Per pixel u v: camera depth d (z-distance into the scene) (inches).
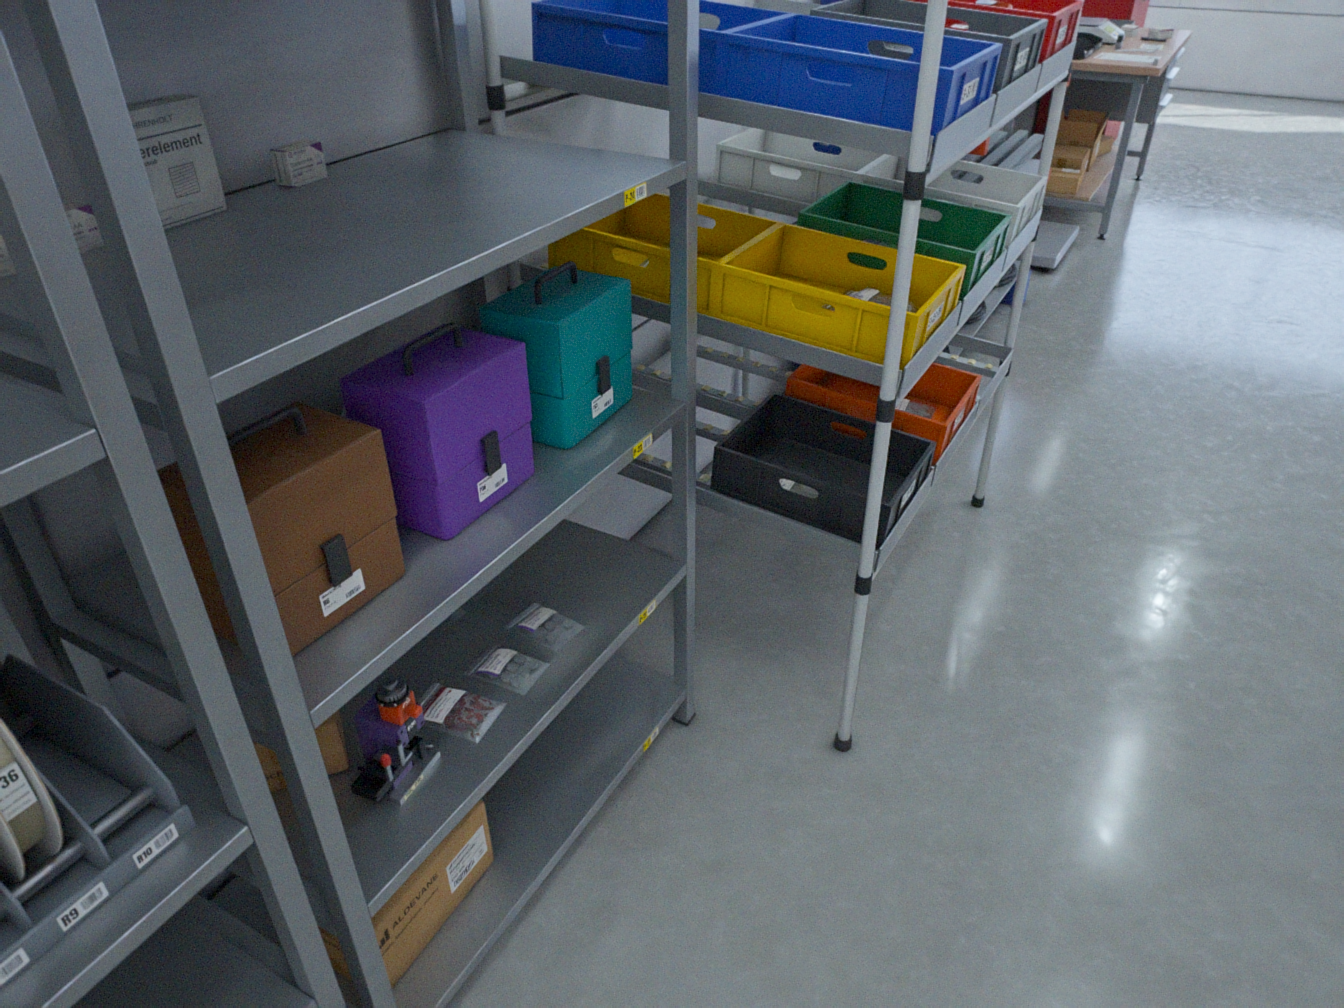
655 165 61.27
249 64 55.92
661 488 84.54
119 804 42.77
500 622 73.80
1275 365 155.38
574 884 76.27
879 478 71.82
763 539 115.52
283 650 42.68
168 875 41.64
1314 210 225.64
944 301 73.76
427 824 58.17
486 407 56.51
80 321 31.00
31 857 42.28
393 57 64.93
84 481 53.98
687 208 63.91
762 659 97.94
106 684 56.15
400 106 66.60
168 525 35.87
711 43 65.12
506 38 73.92
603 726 83.96
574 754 81.31
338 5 60.08
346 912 51.90
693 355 70.55
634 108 91.64
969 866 77.50
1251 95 340.23
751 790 84.00
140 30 50.07
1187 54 344.57
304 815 47.86
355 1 61.09
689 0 57.28
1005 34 79.24
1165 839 79.58
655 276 76.34
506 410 58.36
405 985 64.49
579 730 83.58
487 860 71.60
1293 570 110.00
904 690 94.16
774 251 80.89
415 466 54.61
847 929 72.94
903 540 115.23
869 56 60.34
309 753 45.96
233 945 55.05
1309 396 146.21
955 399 97.25
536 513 59.33
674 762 86.67
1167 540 115.01
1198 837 79.73
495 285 77.26
